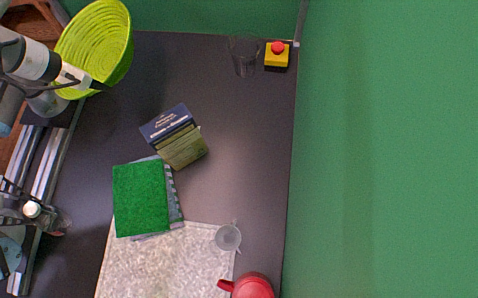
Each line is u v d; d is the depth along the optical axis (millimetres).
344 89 280
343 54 297
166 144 562
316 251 321
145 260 637
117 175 669
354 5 266
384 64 182
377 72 194
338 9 338
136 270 629
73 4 789
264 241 651
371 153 192
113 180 670
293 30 816
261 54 842
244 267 632
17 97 578
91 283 621
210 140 745
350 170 234
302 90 642
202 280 620
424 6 132
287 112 770
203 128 758
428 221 115
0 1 355
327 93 361
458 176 99
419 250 118
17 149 704
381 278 151
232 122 762
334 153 293
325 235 290
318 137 390
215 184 702
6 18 2014
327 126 340
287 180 702
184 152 642
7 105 554
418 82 136
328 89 358
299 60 793
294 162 640
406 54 151
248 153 729
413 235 125
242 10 766
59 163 716
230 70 823
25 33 1860
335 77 325
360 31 241
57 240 657
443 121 112
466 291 84
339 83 303
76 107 743
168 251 643
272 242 650
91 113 783
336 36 339
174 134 549
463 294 85
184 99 791
